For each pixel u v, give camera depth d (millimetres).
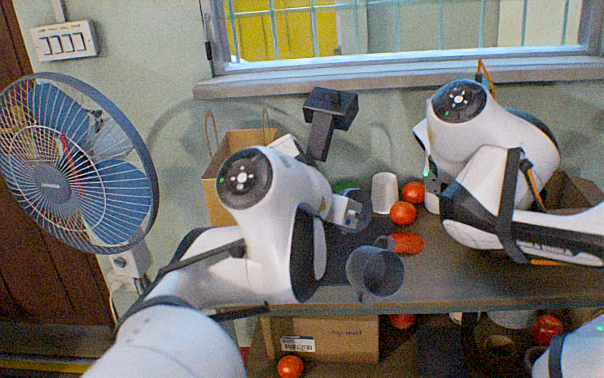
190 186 1496
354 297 1061
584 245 486
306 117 712
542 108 1283
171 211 1548
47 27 1251
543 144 607
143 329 363
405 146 1372
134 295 1742
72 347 1924
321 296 1074
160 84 1344
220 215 1045
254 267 546
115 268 1276
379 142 1373
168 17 1252
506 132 609
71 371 1907
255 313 571
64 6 1256
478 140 635
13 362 1967
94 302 1783
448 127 622
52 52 1284
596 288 1002
